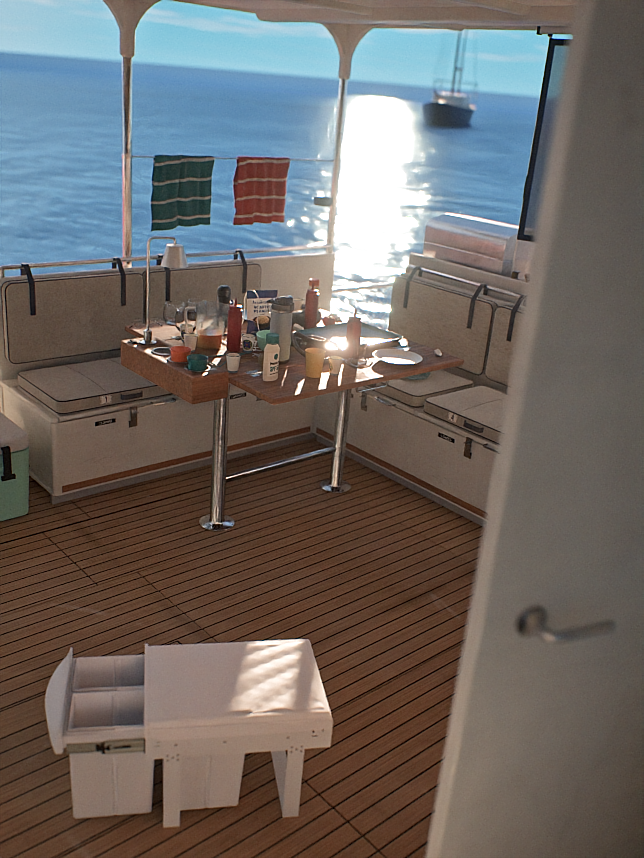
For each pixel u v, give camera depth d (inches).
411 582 127.32
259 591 121.62
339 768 90.92
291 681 83.82
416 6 130.26
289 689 82.77
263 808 84.97
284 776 88.67
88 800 79.93
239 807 84.83
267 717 79.14
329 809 85.56
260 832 82.18
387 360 131.31
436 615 119.67
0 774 86.11
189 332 131.41
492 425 140.41
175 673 83.55
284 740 80.23
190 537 134.33
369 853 80.93
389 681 105.31
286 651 88.23
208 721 78.03
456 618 119.39
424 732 97.22
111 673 87.04
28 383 142.22
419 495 155.59
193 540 133.53
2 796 83.52
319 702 81.37
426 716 99.80
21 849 78.00
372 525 143.20
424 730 97.53
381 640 113.08
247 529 138.30
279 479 156.97
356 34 172.23
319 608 118.89
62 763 88.23
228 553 130.74
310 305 142.40
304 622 115.45
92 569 123.29
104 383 142.90
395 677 106.08
